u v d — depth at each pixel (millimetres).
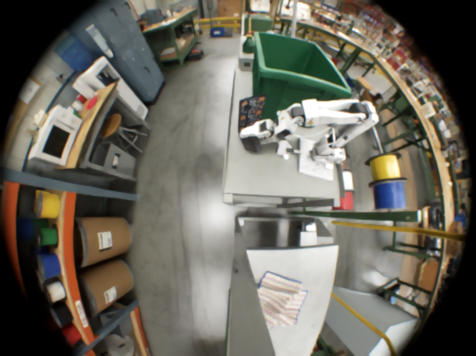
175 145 1336
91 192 652
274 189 388
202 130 1369
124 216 1184
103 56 544
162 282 1054
